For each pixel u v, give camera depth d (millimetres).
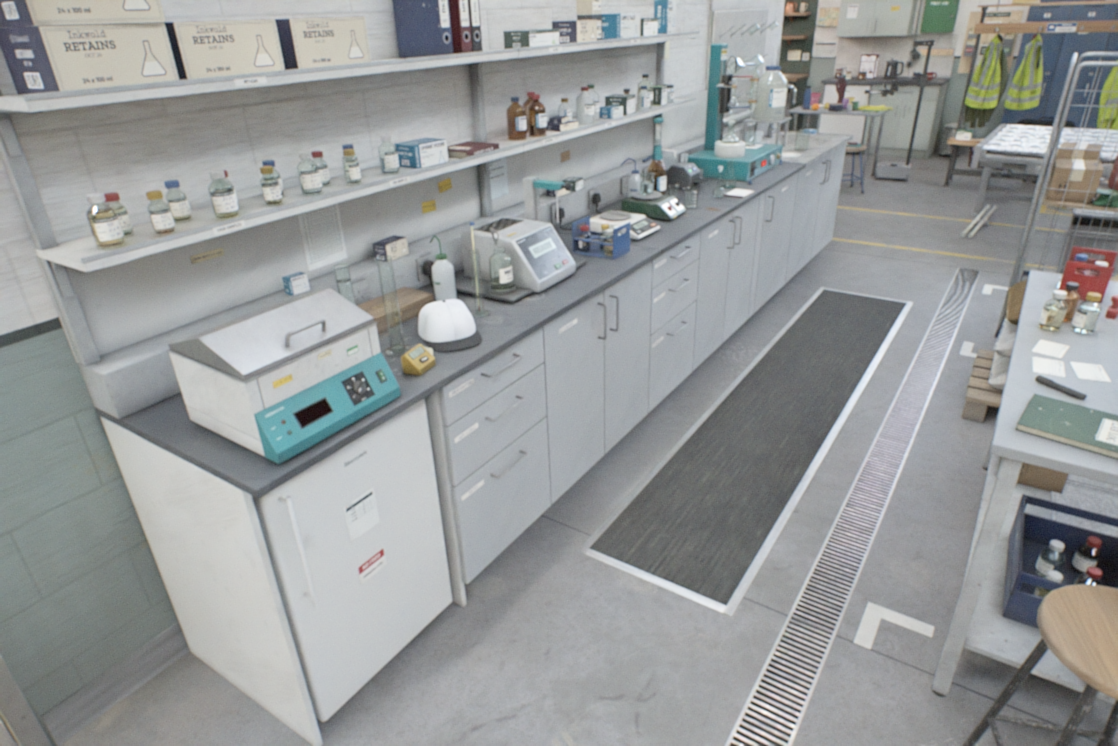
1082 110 7823
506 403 2273
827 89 9040
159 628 2154
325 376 1671
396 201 2533
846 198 7168
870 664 2118
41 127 1607
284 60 1872
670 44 3999
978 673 2078
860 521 2711
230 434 1643
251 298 2137
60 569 1869
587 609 2349
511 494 2429
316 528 1757
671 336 3297
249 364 1522
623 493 2907
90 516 1902
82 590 1931
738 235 3745
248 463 1580
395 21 2315
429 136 2615
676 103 3684
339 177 2267
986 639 1919
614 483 2971
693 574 2473
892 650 2161
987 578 2120
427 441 2040
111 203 1766
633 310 2894
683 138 4387
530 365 2340
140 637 2108
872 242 5830
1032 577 1894
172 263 1913
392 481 1954
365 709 2036
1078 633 1432
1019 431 1667
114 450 1886
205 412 1675
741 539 2627
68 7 1408
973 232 5874
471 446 2167
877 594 2367
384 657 2106
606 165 3690
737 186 3857
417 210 2630
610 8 3412
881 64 9099
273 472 1545
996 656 1875
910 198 7084
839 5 9108
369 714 2021
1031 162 5359
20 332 1667
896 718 1956
